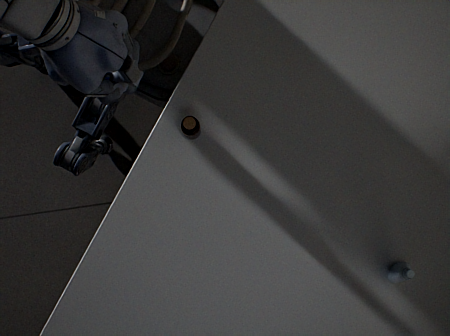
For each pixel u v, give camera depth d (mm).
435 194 921
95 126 1453
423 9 955
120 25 689
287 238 915
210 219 919
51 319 903
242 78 944
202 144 932
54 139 1703
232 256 912
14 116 1712
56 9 633
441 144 930
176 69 1433
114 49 675
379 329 898
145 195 924
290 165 928
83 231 1673
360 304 903
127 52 689
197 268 911
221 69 946
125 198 924
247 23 954
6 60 1529
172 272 910
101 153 1644
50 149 1700
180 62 1437
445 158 927
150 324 902
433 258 910
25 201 1684
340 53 947
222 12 956
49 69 701
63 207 1681
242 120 936
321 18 954
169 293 907
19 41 1479
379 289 905
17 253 1667
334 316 901
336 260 910
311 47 949
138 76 735
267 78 944
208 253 913
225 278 909
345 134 933
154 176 927
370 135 932
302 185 924
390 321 900
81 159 1439
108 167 1693
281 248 913
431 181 923
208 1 1454
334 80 942
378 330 898
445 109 936
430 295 903
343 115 936
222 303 904
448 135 931
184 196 923
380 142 931
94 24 665
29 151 1700
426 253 911
